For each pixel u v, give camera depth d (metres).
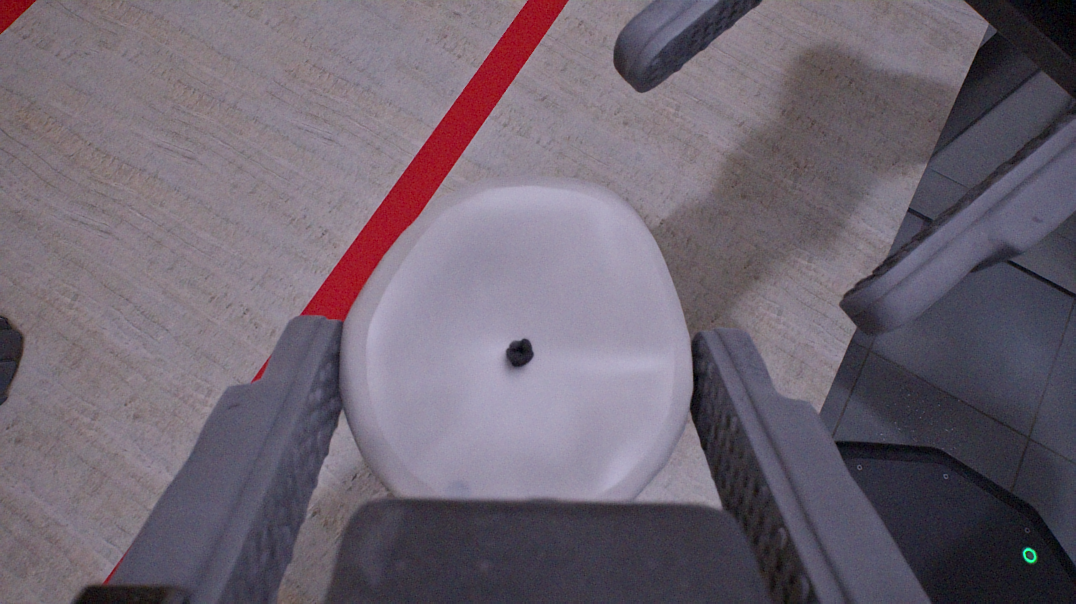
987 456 1.241
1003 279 1.351
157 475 0.426
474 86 0.528
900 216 0.521
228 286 0.466
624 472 0.135
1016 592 0.919
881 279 0.147
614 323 0.143
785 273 0.500
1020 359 1.303
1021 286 1.350
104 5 0.525
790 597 0.101
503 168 0.508
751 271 0.498
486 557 0.051
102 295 0.457
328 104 0.514
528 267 0.142
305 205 0.488
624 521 0.055
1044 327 1.326
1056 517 1.217
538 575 0.050
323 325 0.144
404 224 0.489
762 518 0.111
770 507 0.109
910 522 0.936
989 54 1.261
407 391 0.137
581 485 0.134
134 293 0.459
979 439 1.249
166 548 0.093
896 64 0.564
